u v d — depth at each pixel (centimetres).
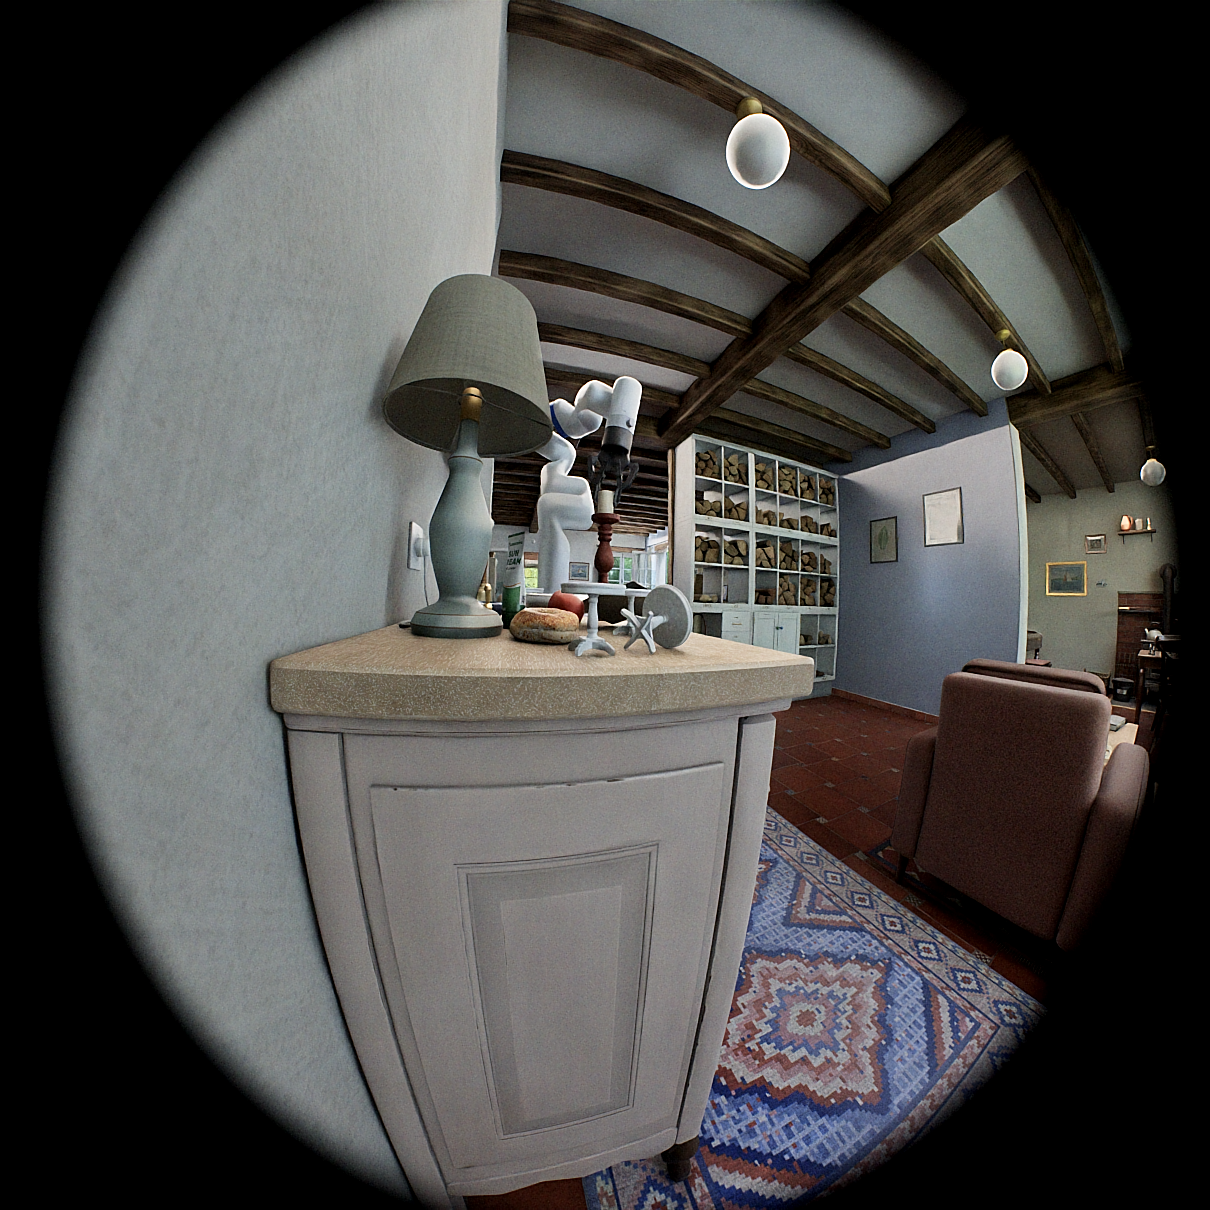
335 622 35.4
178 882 11.3
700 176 118.9
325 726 23.5
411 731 25.5
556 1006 29.7
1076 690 63.3
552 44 70.4
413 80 27.3
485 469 290.0
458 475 44.7
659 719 31.5
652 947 32.8
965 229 103.8
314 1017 20.1
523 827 28.9
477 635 42.8
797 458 419.6
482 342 37.0
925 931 82.8
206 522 15.8
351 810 25.1
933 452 282.8
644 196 125.1
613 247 162.9
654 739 32.9
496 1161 26.8
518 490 620.6
